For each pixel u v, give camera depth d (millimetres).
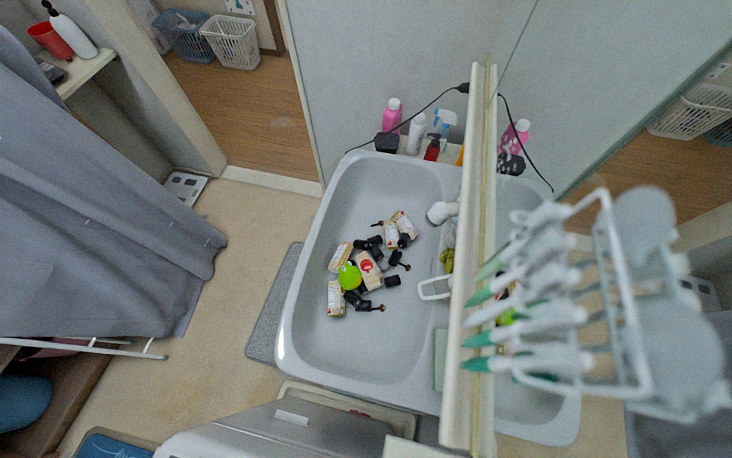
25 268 852
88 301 1027
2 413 1026
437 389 605
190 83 2404
